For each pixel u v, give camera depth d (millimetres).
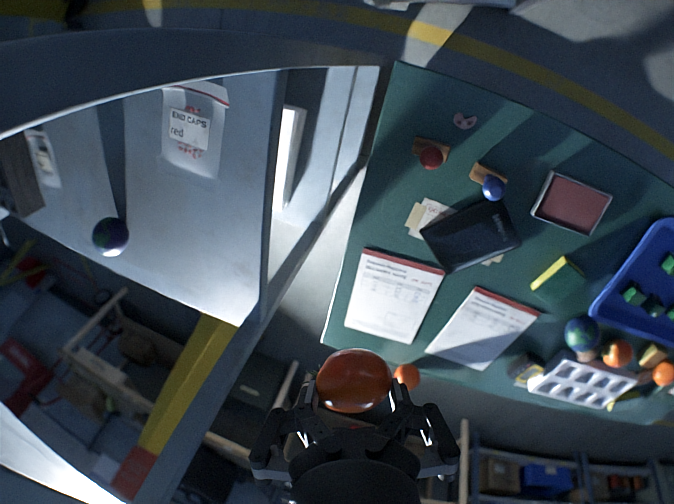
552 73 823
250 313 517
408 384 631
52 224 552
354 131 1024
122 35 103
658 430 1779
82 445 1779
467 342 595
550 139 346
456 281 518
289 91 638
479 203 418
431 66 930
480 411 2037
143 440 1182
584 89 814
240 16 948
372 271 548
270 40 233
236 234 419
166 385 1445
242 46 200
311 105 647
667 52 618
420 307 570
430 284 533
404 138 402
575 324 465
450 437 179
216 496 1461
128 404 1658
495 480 1990
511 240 437
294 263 677
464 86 342
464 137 380
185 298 547
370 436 179
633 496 2117
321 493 122
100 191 442
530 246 443
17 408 1662
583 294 463
